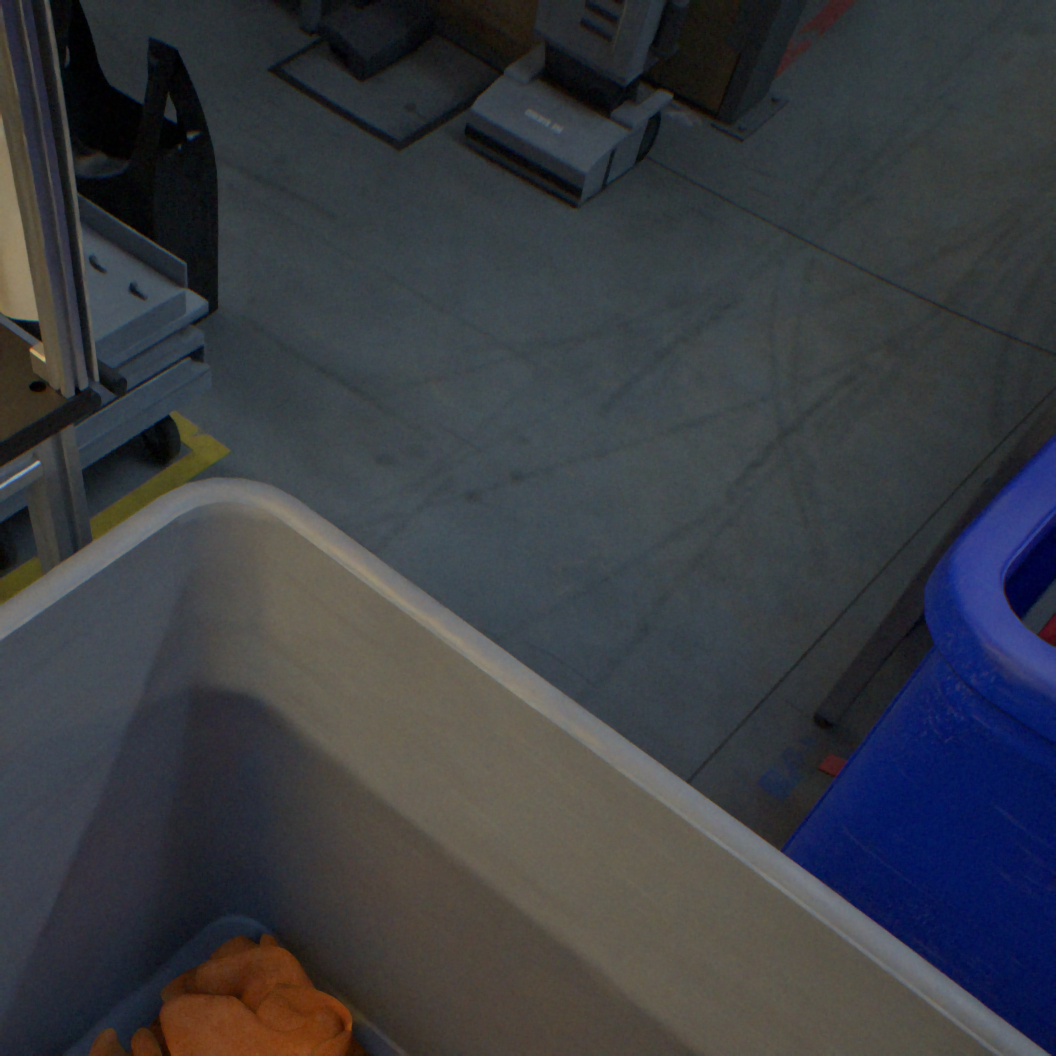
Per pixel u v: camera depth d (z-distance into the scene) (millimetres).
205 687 932
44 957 1020
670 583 1775
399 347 2017
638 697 1663
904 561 1832
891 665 1721
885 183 2331
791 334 2104
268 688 925
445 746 798
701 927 723
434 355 2012
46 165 569
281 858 1123
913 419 2005
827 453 1948
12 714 763
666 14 2127
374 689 817
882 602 1784
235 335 2009
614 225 2242
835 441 1965
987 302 2163
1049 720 734
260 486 777
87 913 1030
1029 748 799
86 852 958
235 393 1934
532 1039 984
